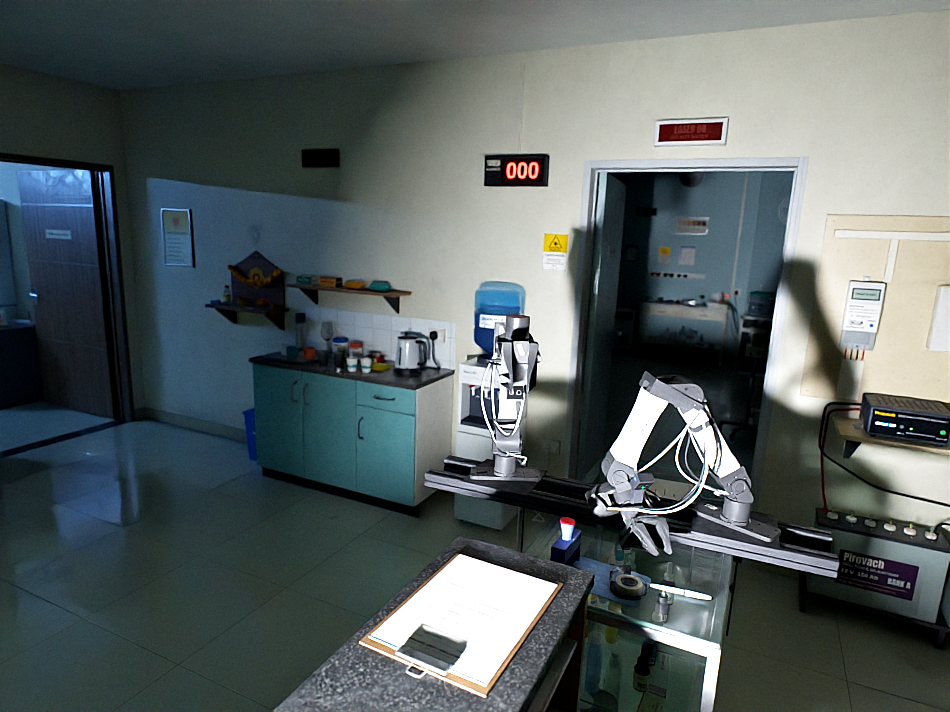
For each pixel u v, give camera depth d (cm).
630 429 144.0
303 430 390.1
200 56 369.9
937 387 276.8
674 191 866.4
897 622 284.4
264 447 408.4
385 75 373.7
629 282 916.2
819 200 285.6
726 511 149.8
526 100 338.1
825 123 279.3
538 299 355.3
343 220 406.2
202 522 353.2
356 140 390.9
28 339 554.9
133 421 523.0
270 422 401.9
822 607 293.7
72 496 380.0
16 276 583.8
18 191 558.8
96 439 477.9
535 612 104.8
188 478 412.3
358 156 392.4
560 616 104.7
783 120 286.3
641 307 866.2
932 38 257.8
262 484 407.2
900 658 259.8
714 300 868.2
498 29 299.1
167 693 225.4
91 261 499.3
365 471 373.4
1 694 222.3
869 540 273.0
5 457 436.4
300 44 336.9
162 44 347.6
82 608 272.3
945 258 267.4
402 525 358.4
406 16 285.7
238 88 425.8
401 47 335.2
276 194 427.3
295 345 444.0
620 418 583.9
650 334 885.8
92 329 514.5
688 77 300.7
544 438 367.9
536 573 117.5
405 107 371.5
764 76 286.6
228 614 271.7
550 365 359.2
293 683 232.5
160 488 395.6
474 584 112.4
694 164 305.6
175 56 372.2
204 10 288.4
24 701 219.5
